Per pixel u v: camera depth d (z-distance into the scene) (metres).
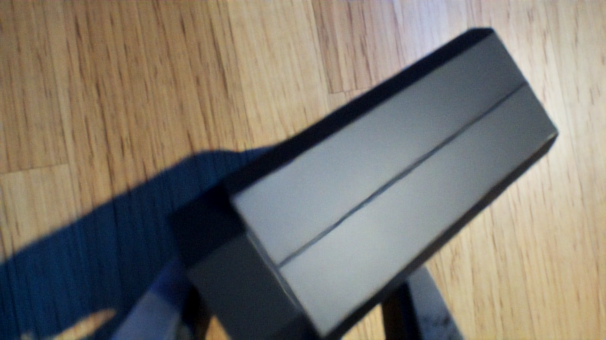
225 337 0.200
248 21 0.209
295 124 0.209
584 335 0.222
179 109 0.203
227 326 0.068
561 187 0.225
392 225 0.080
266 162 0.076
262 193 0.072
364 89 0.214
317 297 0.072
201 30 0.206
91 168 0.196
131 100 0.200
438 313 0.081
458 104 0.091
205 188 0.202
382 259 0.078
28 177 0.193
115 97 0.199
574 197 0.225
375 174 0.081
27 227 0.192
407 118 0.086
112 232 0.196
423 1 0.220
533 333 0.219
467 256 0.216
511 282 0.218
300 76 0.211
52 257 0.192
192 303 0.079
